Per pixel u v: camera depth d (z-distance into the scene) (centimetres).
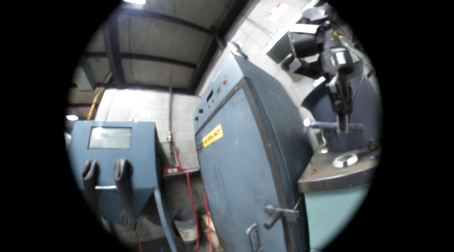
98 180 35.8
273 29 74.2
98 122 49.7
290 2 49.0
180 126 161.3
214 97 58.6
